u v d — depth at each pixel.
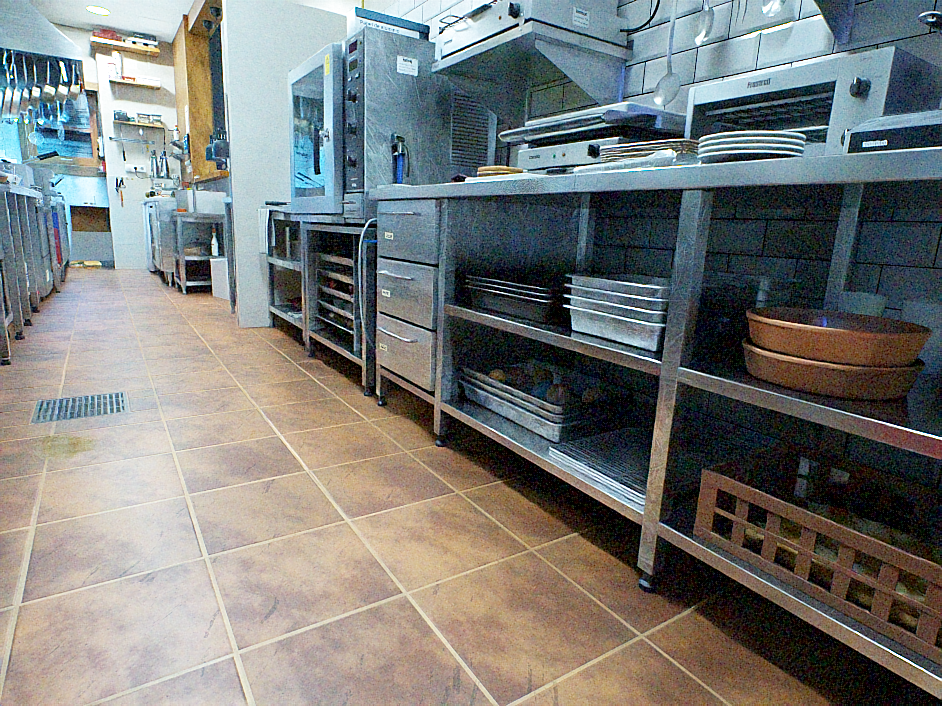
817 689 0.958
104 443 1.839
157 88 7.116
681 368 1.075
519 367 1.936
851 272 1.380
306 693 0.905
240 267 3.746
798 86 1.205
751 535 1.053
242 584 1.166
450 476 1.708
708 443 1.578
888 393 0.898
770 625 1.111
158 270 6.932
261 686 0.915
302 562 1.249
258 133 3.636
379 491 1.593
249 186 3.673
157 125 7.110
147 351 3.076
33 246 4.416
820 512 1.123
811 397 0.909
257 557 1.260
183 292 5.259
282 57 3.621
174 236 5.628
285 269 3.908
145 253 7.309
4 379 2.470
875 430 0.807
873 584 0.854
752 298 1.387
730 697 0.933
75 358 2.869
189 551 1.271
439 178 2.408
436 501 1.551
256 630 1.038
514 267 1.987
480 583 1.202
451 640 1.034
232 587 1.155
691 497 1.266
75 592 1.119
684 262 1.048
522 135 1.602
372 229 2.292
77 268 7.201
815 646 1.059
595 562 1.297
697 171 0.977
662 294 1.167
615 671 0.977
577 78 1.870
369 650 1.001
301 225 3.074
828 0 1.324
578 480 1.344
